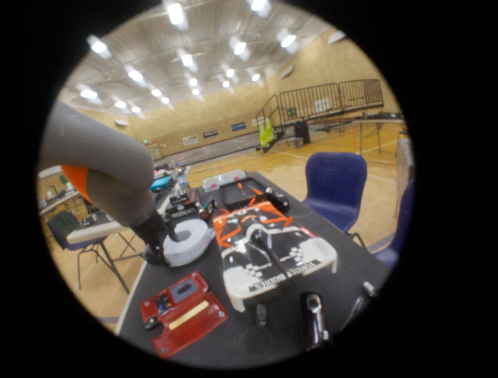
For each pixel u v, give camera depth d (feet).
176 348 0.788
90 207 13.158
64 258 6.812
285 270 0.773
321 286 0.965
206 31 29.718
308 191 3.841
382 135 13.377
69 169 0.811
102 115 44.537
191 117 65.153
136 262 5.604
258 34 32.632
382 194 5.466
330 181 3.339
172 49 31.883
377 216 4.540
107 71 31.264
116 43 24.108
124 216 1.037
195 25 26.788
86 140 0.655
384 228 3.998
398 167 3.398
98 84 36.614
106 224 3.081
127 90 46.223
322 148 14.321
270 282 0.717
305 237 0.958
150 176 1.017
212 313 0.973
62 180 26.353
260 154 19.038
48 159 0.545
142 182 0.946
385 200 5.088
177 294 1.146
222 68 53.156
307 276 1.068
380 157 8.764
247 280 0.784
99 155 0.704
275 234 1.092
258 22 30.205
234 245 1.074
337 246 1.227
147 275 1.467
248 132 69.085
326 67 31.974
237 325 0.880
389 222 4.113
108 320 3.367
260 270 0.830
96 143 0.691
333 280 0.974
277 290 1.036
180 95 62.497
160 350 0.775
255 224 1.156
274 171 11.582
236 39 35.507
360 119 8.389
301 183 8.470
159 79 47.495
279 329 0.797
